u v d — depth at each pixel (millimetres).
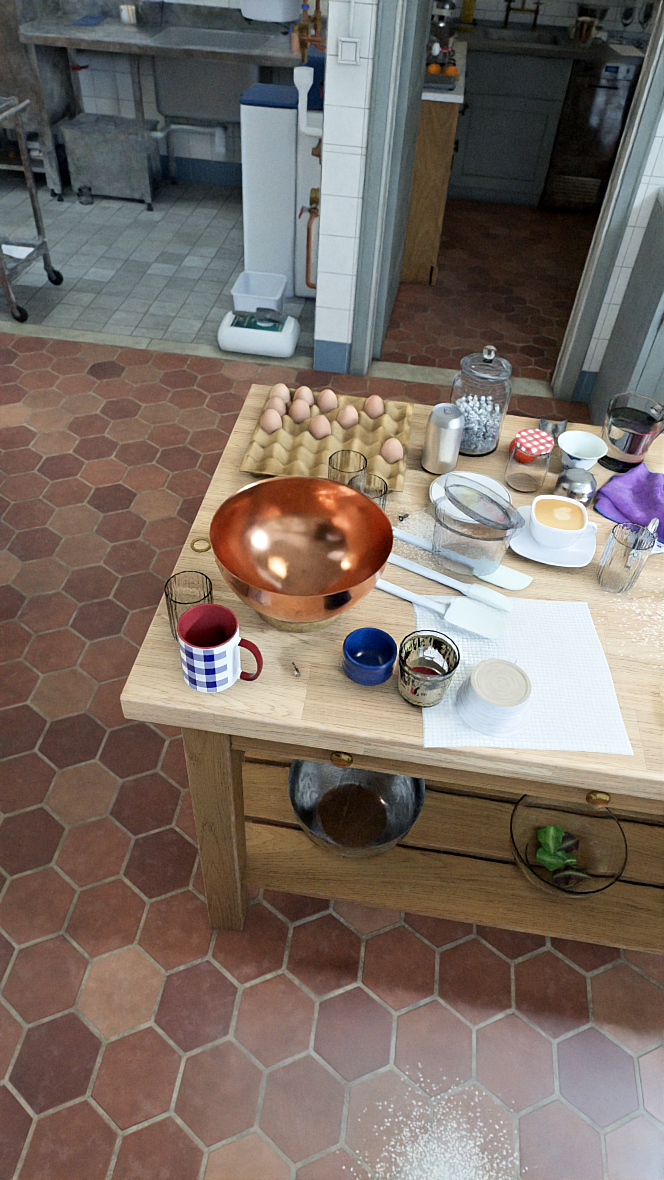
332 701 1053
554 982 1659
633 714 1064
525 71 4604
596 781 1014
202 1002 1596
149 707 1045
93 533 2616
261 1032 1562
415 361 3582
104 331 3633
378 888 1562
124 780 1954
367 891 1557
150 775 1967
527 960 1688
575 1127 1473
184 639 1051
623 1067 1550
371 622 1162
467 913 1535
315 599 1011
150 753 2012
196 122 4923
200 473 2884
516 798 1727
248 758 1772
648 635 1172
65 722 2067
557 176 5004
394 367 3530
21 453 2916
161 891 1756
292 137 3463
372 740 1023
